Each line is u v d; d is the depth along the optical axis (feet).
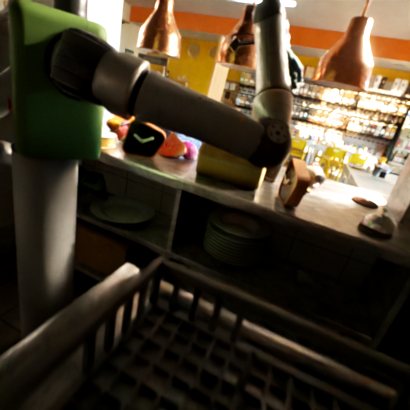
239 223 3.409
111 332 1.103
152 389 1.047
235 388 1.110
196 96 1.556
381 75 21.687
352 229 2.447
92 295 1.378
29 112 1.743
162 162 3.238
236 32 3.125
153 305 1.430
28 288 2.514
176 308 1.511
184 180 2.794
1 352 3.980
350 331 2.609
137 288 1.169
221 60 3.224
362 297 3.140
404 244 2.364
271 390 1.183
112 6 4.093
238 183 2.929
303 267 3.493
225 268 3.116
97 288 1.430
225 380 1.141
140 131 3.136
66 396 0.952
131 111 1.580
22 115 1.736
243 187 2.967
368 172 11.279
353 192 3.843
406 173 3.223
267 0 1.950
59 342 0.840
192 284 1.296
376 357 1.051
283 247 3.566
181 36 26.749
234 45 2.278
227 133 1.584
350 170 10.933
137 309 1.323
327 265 3.408
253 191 2.905
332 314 2.752
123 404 0.977
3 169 4.834
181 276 1.309
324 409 1.113
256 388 1.178
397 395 1.076
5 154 2.574
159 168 2.981
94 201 3.848
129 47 26.083
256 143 1.603
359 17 2.751
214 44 25.883
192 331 1.377
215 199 2.704
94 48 1.400
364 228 2.445
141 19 24.526
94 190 3.611
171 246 3.177
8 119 4.640
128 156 3.174
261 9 1.964
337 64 2.781
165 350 1.228
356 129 22.046
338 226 2.445
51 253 2.423
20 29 1.555
